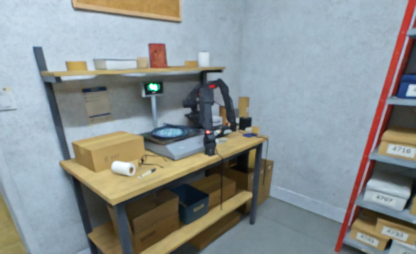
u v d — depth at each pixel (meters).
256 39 2.309
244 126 2.145
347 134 2.025
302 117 2.240
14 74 1.237
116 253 1.528
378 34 1.691
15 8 1.169
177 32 1.852
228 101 1.945
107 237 1.671
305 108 2.196
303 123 2.251
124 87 1.676
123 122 1.747
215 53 2.201
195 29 1.964
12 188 1.363
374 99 1.823
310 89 2.115
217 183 2.104
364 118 1.905
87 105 1.534
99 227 1.774
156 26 1.715
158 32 1.739
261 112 2.518
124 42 1.587
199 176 2.551
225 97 1.925
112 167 1.278
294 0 1.984
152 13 1.651
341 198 2.227
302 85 2.151
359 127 1.948
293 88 2.214
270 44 2.232
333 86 1.985
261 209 2.532
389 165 1.889
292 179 2.515
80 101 1.499
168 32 1.797
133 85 1.720
